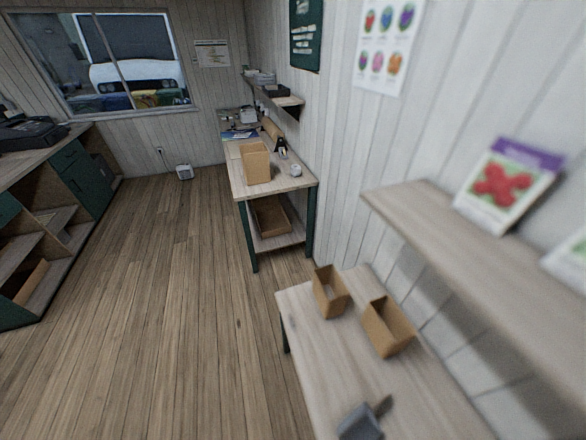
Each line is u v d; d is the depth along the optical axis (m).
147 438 1.135
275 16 1.642
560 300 0.350
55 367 1.394
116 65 2.565
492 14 0.433
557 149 0.387
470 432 0.627
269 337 1.520
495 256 0.424
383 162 0.838
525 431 0.541
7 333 1.564
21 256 1.566
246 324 1.593
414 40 0.601
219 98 3.107
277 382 1.317
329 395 0.700
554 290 0.364
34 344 1.504
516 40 0.408
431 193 0.600
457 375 0.712
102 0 2.212
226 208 2.714
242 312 1.664
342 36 0.913
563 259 0.377
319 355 0.791
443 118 0.575
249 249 1.722
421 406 0.675
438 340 0.760
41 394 1.287
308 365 0.767
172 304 1.724
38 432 1.156
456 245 0.448
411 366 0.759
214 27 2.624
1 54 2.206
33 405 1.245
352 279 1.041
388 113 0.759
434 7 0.536
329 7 0.957
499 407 0.595
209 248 2.190
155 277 1.927
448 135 0.572
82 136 2.833
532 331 0.314
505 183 0.442
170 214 2.637
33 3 2.081
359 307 0.931
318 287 0.882
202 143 3.410
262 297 1.760
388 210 0.544
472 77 0.491
